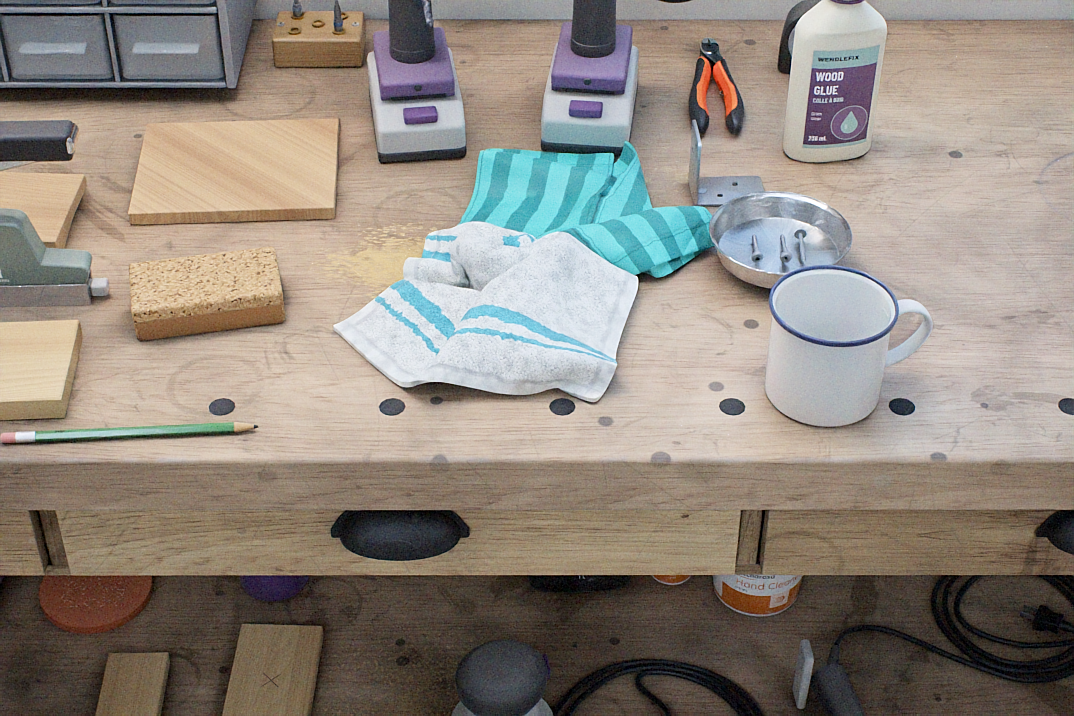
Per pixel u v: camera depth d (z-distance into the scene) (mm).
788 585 1945
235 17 1548
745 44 1646
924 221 1426
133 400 1252
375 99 1483
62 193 1410
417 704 1873
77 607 1964
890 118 1547
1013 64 1619
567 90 1489
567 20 1681
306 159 1471
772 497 1229
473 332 1252
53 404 1228
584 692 1879
